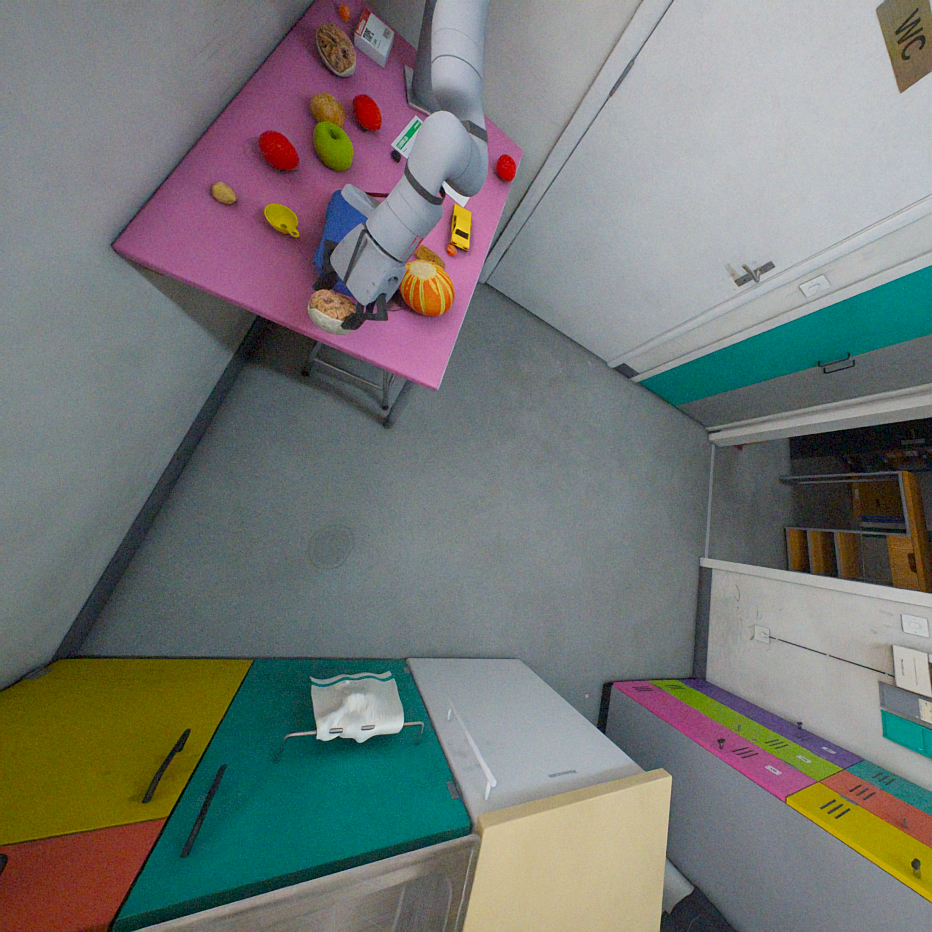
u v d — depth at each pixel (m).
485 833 0.587
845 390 1.980
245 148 0.651
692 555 2.507
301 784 0.618
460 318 0.868
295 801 0.581
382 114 0.821
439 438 1.522
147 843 0.468
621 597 2.034
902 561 2.712
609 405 2.206
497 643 1.548
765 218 1.174
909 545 2.694
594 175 1.161
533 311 1.910
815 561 3.214
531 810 0.652
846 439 3.445
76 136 0.433
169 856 0.459
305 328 0.668
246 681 0.894
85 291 0.526
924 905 0.839
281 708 0.817
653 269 1.472
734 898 1.129
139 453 0.815
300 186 0.697
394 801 0.626
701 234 1.278
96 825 0.476
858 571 3.248
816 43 0.786
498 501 1.649
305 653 1.151
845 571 3.036
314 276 0.689
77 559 0.754
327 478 1.256
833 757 1.494
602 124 1.020
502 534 1.637
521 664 1.487
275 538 1.147
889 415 1.958
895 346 1.587
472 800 0.679
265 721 0.760
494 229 0.971
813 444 3.683
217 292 0.600
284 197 0.678
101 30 0.414
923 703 1.459
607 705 1.796
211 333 0.907
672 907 1.139
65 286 0.494
